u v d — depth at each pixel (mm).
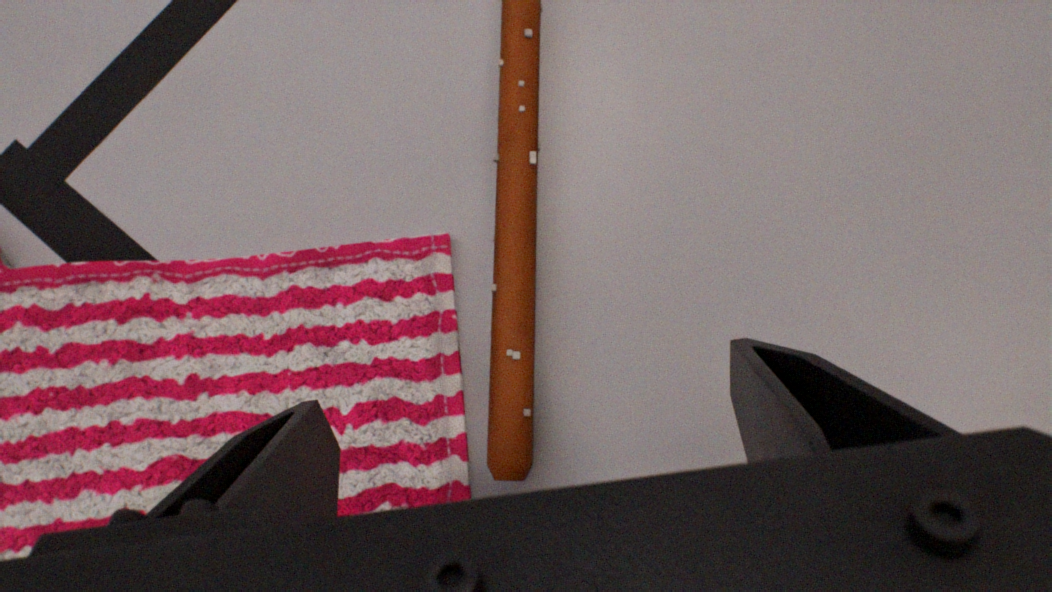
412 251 208
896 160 209
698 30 223
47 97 232
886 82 215
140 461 186
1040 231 202
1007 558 51
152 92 230
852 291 201
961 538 51
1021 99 211
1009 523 54
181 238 218
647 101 218
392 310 204
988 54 215
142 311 202
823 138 212
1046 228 202
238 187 220
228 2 236
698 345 200
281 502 113
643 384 199
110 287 201
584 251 209
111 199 222
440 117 222
